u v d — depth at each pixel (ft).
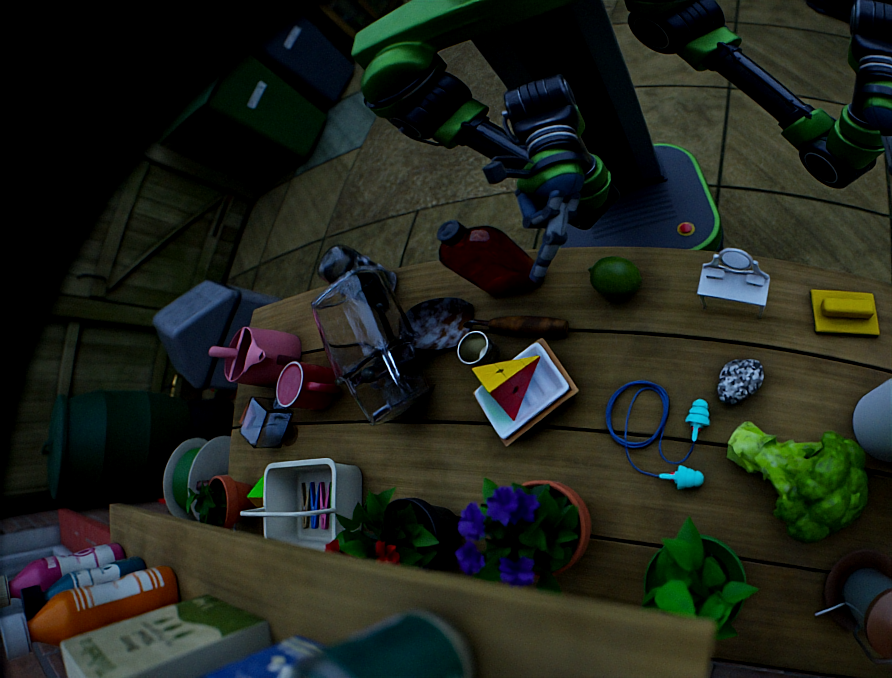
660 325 2.102
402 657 0.731
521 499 1.691
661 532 2.262
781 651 2.272
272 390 2.478
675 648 0.890
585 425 2.230
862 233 4.326
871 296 1.886
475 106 1.681
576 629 0.912
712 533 2.230
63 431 2.416
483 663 0.954
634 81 4.213
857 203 4.247
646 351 2.133
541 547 1.772
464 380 2.276
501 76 1.857
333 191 5.052
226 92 2.333
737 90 4.075
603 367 2.173
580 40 1.669
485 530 1.904
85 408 2.761
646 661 0.902
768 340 2.045
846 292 1.903
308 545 2.442
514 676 0.948
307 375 2.113
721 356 2.090
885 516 2.099
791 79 3.902
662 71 4.121
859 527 2.126
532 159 1.321
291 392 2.109
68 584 0.766
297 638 1.017
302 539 2.566
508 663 0.945
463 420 2.311
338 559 0.988
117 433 3.377
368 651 0.684
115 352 3.680
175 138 2.438
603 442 2.232
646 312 2.099
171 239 3.769
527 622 0.924
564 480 2.287
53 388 2.586
